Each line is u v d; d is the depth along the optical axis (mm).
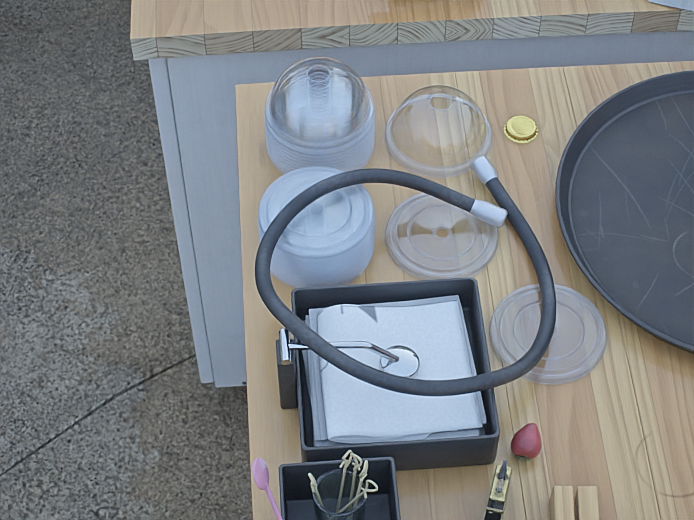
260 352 1201
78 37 2478
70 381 2074
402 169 1314
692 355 1195
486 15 1429
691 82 1359
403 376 1136
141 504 1959
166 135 1570
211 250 1734
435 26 1431
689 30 1458
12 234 2230
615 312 1221
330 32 1428
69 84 2413
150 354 2100
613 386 1179
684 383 1180
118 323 2132
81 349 2106
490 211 1255
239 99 1365
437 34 1440
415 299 1205
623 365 1190
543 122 1346
